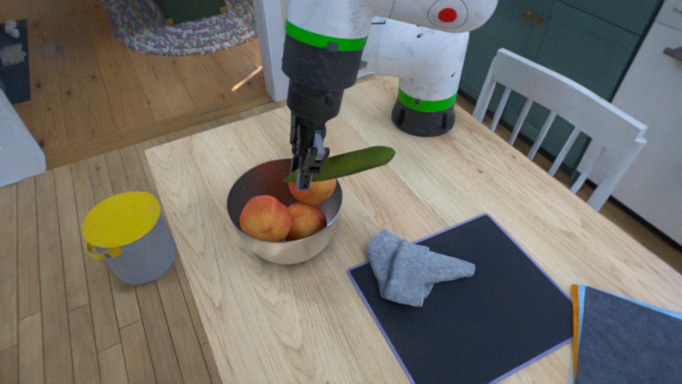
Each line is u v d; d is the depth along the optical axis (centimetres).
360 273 74.0
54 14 337.1
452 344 64.8
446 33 85.7
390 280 70.0
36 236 178.2
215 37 302.5
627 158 84.7
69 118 237.3
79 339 145.9
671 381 59.9
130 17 329.0
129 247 144.7
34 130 230.1
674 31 133.6
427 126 98.8
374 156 62.4
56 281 162.5
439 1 45.2
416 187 88.8
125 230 146.5
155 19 325.6
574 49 166.3
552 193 86.9
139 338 145.7
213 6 321.4
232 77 264.7
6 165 195.6
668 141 146.5
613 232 79.5
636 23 142.5
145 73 270.2
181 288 159.3
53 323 150.2
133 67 278.3
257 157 96.5
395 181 90.2
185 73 269.3
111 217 150.8
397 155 96.1
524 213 83.2
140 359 140.5
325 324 67.7
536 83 98.6
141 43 298.3
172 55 285.3
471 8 45.2
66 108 244.3
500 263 74.9
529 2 175.8
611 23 150.0
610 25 150.3
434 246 77.8
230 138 101.6
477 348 64.3
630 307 68.0
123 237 144.5
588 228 80.3
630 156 84.3
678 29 132.3
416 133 100.2
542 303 69.3
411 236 79.8
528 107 103.0
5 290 160.1
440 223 81.9
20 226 182.2
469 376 61.4
